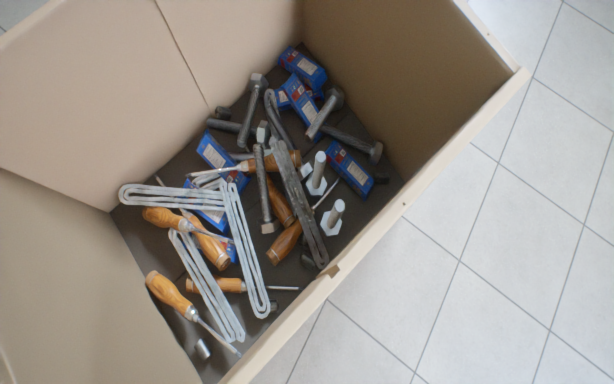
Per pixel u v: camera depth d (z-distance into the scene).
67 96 0.347
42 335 0.270
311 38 0.584
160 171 0.567
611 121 0.621
